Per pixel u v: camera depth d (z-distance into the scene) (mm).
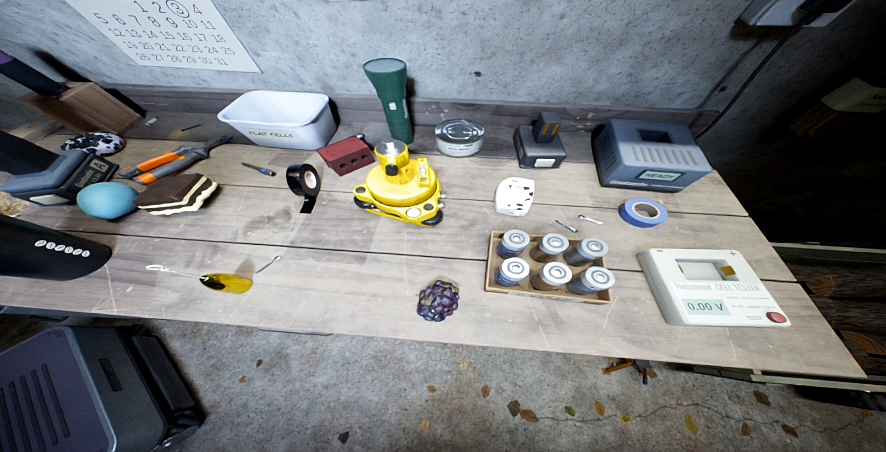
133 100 576
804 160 614
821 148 575
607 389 890
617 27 387
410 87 511
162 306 329
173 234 396
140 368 826
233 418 837
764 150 594
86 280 350
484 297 339
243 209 426
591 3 362
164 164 492
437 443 803
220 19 417
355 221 413
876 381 752
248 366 927
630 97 494
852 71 419
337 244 387
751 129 542
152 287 345
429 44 431
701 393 885
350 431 819
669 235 399
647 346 304
